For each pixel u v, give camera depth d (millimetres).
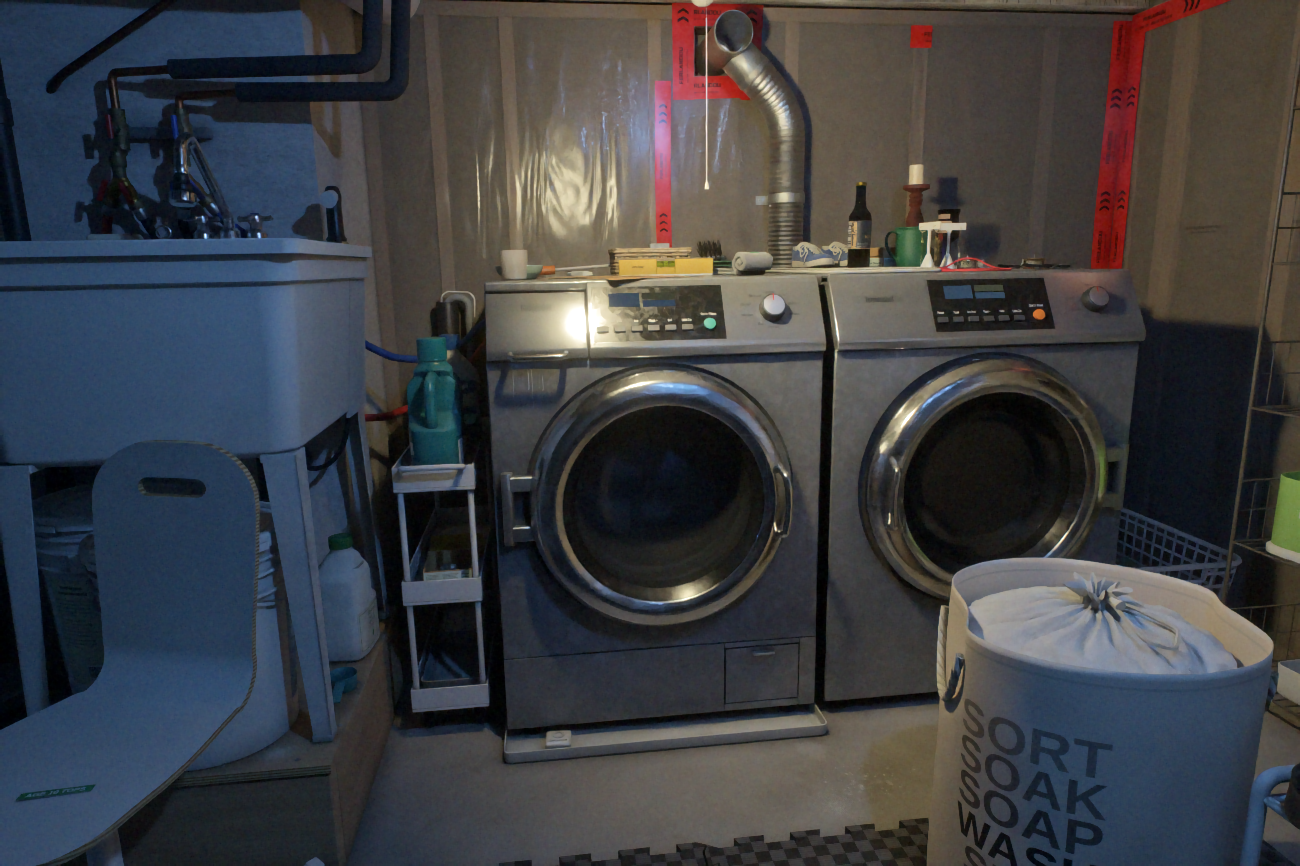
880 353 1688
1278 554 1689
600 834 1476
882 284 1704
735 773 1646
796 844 1407
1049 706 1014
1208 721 980
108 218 1655
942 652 1257
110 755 1017
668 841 1455
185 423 1262
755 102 2256
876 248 2147
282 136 1714
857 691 1846
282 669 1398
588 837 1469
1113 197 2534
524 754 1686
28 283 1170
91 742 1046
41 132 1656
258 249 1188
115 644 1194
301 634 1354
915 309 1695
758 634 1785
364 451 1776
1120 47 2441
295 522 1320
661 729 1801
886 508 1695
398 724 1845
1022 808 1059
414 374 1700
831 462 1728
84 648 1490
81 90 1650
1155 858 1011
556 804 1561
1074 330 1721
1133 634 1086
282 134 1713
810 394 1687
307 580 1339
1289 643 1867
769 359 1660
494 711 1892
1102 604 1134
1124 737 986
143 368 1232
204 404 1258
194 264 1193
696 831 1480
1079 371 1754
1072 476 1763
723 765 1673
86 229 1703
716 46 2131
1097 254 2566
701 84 2309
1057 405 1697
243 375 1254
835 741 1749
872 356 1687
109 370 1226
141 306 1207
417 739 1785
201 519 1154
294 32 1677
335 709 1497
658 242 2384
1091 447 1723
